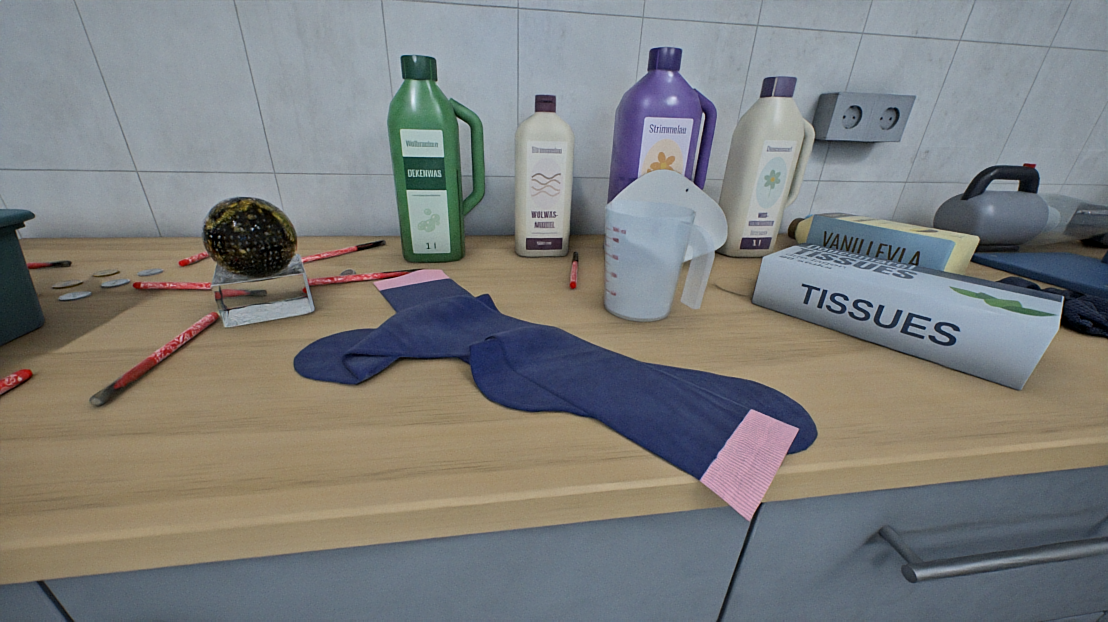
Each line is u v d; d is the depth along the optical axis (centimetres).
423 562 27.6
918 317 38.6
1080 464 30.4
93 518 21.4
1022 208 72.4
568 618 32.7
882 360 38.8
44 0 56.1
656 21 67.5
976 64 78.0
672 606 34.2
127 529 20.9
